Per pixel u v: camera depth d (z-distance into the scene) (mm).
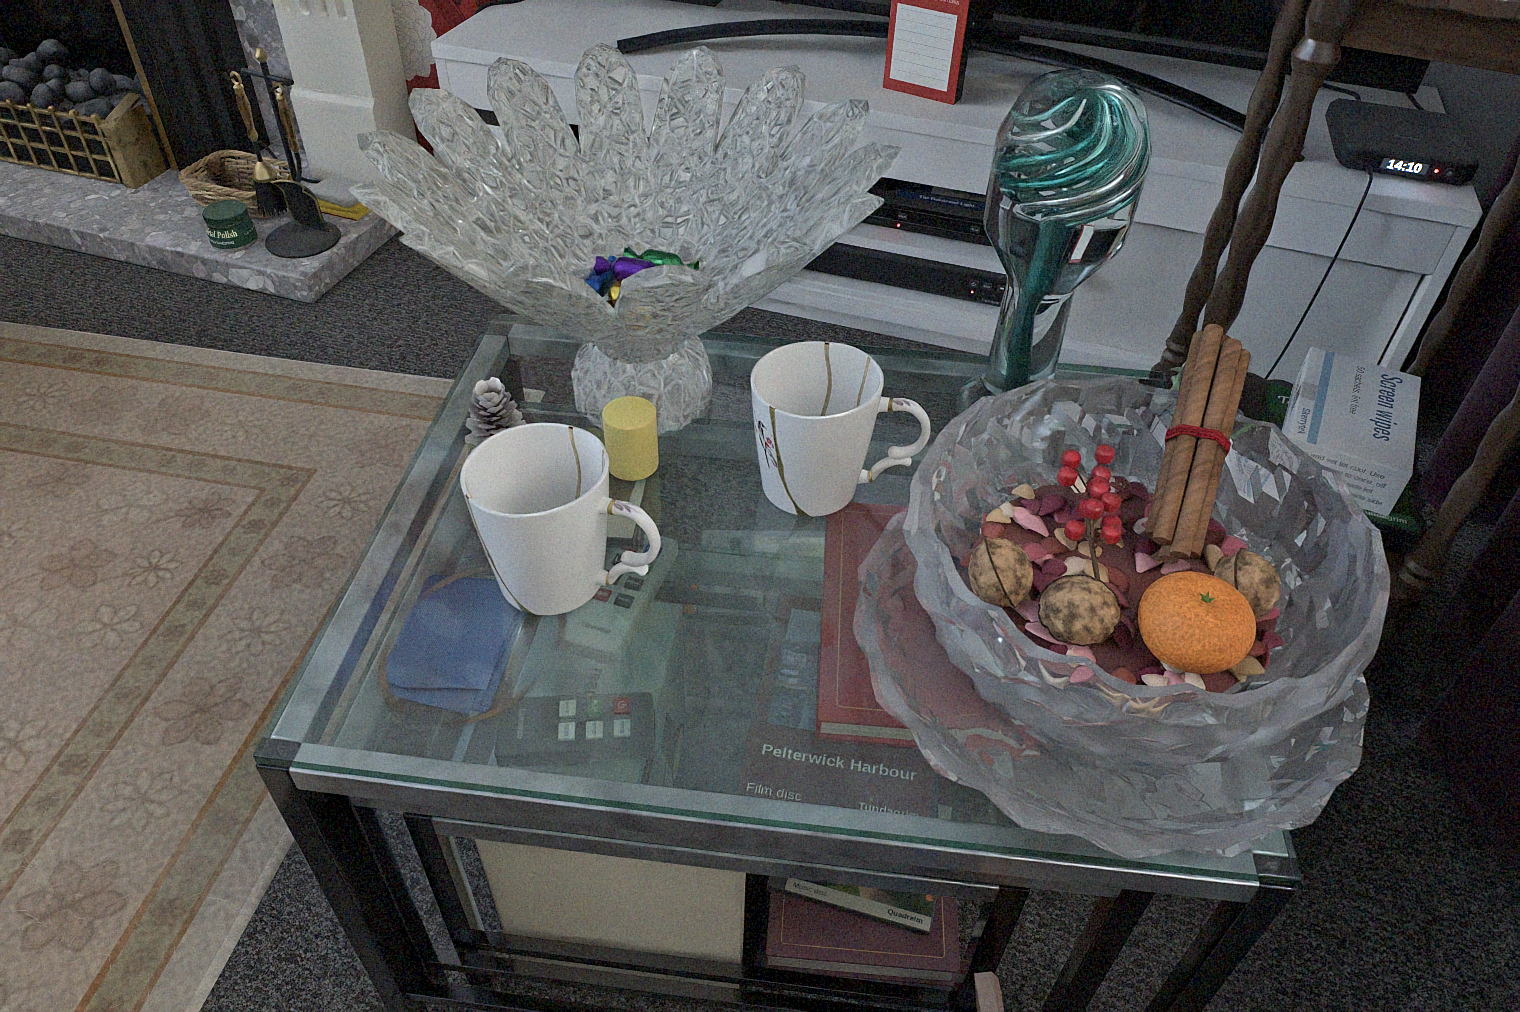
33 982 891
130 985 892
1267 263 1374
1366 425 970
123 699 1107
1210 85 1481
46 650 1151
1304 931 957
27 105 1791
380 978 795
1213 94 1458
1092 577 556
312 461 1389
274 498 1336
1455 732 974
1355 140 1278
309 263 1669
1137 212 1364
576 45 1534
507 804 596
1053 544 613
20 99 1823
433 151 1875
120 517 1305
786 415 678
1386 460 934
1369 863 1008
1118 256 1434
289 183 1625
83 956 908
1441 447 1256
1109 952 687
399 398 1491
